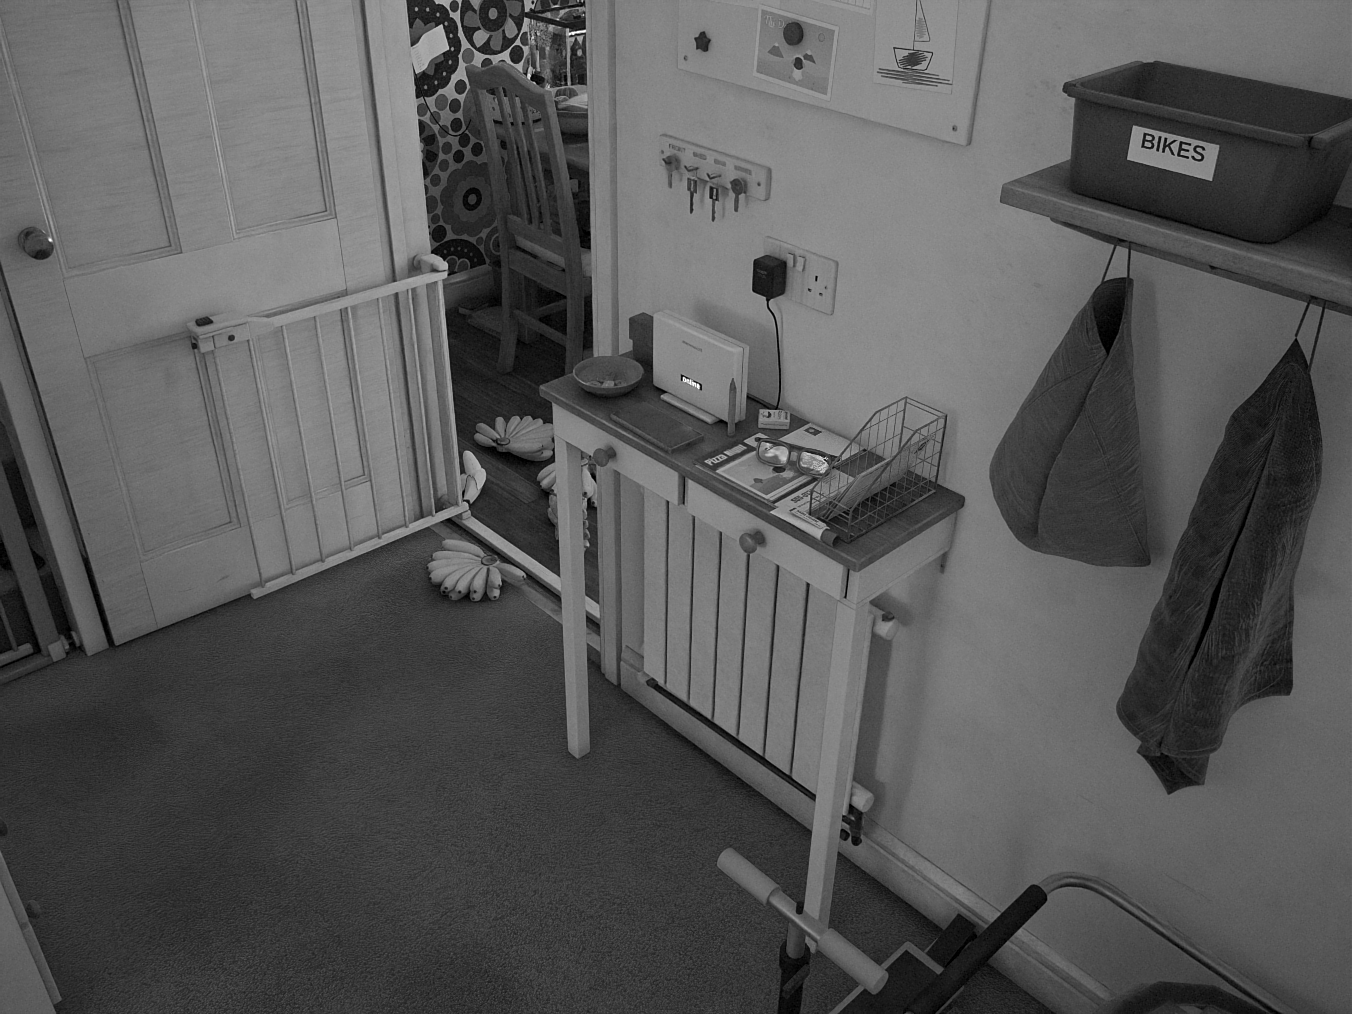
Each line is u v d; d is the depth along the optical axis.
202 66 2.392
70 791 2.450
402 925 2.189
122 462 2.647
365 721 2.629
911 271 1.729
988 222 1.607
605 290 2.234
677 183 2.017
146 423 2.643
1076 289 1.548
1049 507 1.547
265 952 2.138
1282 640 1.505
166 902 2.225
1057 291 1.569
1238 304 1.402
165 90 2.364
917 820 2.165
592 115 2.092
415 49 3.904
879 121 1.661
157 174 2.430
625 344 2.281
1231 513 1.421
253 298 2.663
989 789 2.000
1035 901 1.765
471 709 2.664
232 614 2.934
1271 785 1.605
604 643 2.711
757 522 1.799
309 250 2.698
